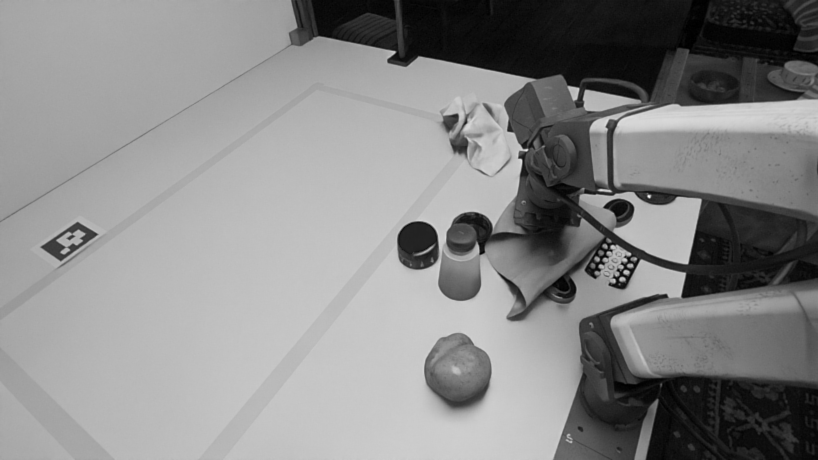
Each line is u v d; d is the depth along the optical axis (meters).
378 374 0.529
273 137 0.912
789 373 0.239
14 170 0.782
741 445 1.089
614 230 0.659
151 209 0.779
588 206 0.680
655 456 1.087
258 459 0.472
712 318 0.281
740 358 0.269
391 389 0.514
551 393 0.496
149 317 0.615
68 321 0.621
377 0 3.540
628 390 0.416
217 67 1.062
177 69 0.977
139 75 0.911
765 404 1.151
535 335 0.548
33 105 0.773
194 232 0.729
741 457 0.425
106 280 0.670
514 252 0.625
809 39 1.623
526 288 0.541
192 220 0.750
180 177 0.840
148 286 0.655
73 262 0.702
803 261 1.455
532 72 2.510
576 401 0.478
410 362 0.536
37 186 0.821
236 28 1.070
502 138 0.802
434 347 0.501
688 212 0.672
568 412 0.480
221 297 0.629
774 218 1.393
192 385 0.538
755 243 1.482
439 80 1.025
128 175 0.858
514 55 2.675
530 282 0.546
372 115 0.941
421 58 1.113
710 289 1.407
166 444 0.491
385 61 1.118
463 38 2.904
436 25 3.090
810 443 1.080
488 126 0.812
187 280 0.657
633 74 2.404
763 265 0.280
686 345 0.310
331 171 0.815
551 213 0.524
